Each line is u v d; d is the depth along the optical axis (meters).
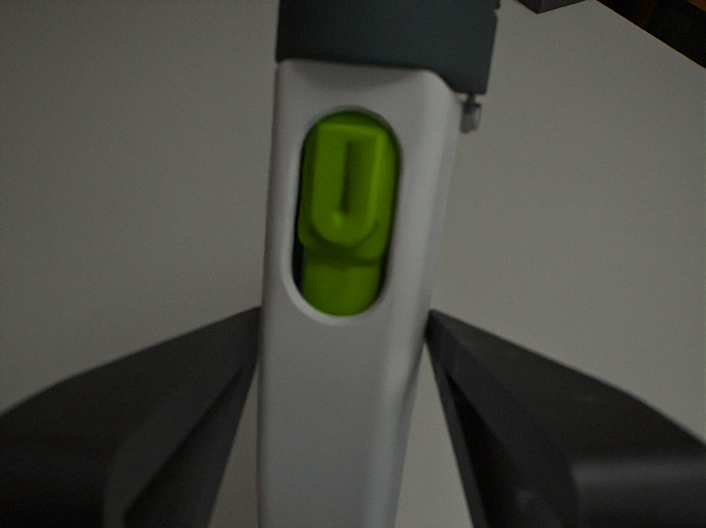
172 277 0.301
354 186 0.112
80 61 0.412
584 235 0.337
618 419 0.081
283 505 0.135
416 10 0.101
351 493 0.128
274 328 0.123
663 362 0.287
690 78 0.447
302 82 0.111
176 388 0.089
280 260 0.120
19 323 0.278
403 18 0.101
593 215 0.348
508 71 0.438
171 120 0.378
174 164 0.353
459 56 0.108
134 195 0.335
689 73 0.452
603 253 0.330
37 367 0.265
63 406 0.080
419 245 0.113
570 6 0.506
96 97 0.388
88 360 0.269
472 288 0.308
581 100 0.420
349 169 0.112
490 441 0.116
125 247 0.311
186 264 0.306
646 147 0.391
